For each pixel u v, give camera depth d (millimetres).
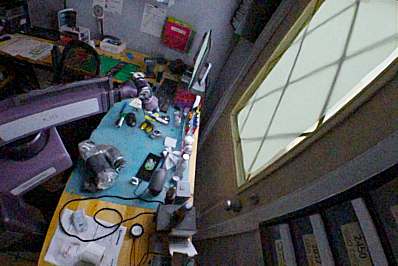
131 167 666
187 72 1131
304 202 356
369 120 285
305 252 197
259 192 594
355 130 313
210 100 1734
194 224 535
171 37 1203
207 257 787
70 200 437
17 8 576
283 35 678
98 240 425
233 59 1333
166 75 1251
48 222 607
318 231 168
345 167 295
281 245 221
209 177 1198
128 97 504
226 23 1227
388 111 246
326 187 314
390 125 239
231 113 1082
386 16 244
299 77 539
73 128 840
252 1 742
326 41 437
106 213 498
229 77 1286
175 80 1270
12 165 238
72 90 335
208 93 1868
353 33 341
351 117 329
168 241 534
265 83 763
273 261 227
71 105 333
